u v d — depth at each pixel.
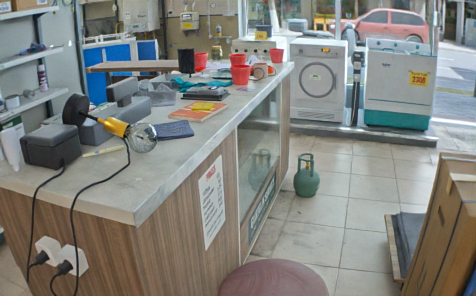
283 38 3.982
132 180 0.920
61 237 0.934
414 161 3.052
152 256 0.924
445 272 0.897
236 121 1.393
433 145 3.314
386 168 2.962
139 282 0.877
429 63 3.165
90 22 5.115
